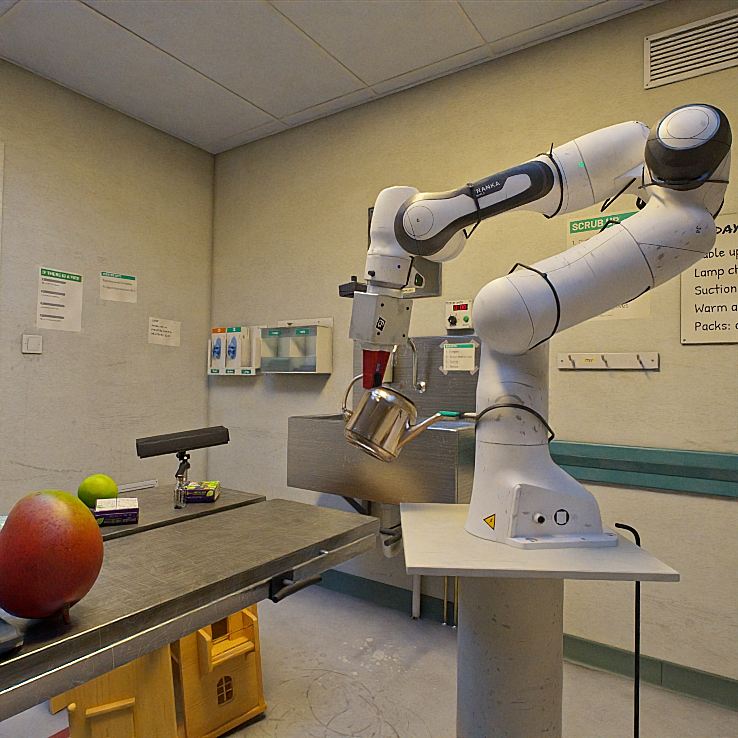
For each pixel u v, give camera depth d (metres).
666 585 1.896
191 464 3.236
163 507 1.044
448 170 2.435
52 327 2.560
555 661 0.757
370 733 1.622
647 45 1.968
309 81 2.539
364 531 0.951
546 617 0.747
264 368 2.880
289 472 2.265
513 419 0.771
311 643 2.169
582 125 2.105
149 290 2.997
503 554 0.706
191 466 3.236
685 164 0.692
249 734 1.608
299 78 2.515
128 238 2.889
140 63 2.409
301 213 2.941
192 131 3.075
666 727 1.670
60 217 2.591
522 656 0.738
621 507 1.986
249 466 3.117
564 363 2.102
